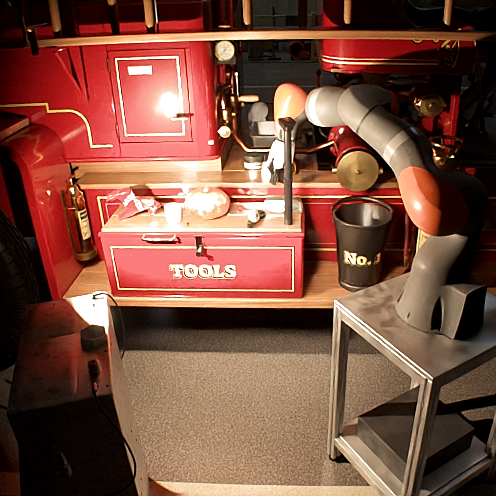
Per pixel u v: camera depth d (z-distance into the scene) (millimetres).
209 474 1905
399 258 2300
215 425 2126
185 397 2273
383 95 1551
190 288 2040
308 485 1859
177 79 1946
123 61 1918
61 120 2030
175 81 1950
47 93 1980
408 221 1973
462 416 2144
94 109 2006
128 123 2030
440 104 1945
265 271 1994
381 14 1763
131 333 2692
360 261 1998
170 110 2003
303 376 2392
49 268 1998
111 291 2061
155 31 1731
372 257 1996
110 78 1952
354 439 1865
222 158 2310
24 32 1586
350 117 1526
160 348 2581
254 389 2318
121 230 1943
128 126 2036
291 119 1791
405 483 1538
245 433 2087
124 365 2464
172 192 2185
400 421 1807
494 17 2972
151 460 1962
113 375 1244
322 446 2022
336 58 1861
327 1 1807
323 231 2249
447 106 2005
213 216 1963
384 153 1500
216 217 1994
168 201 2205
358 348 2568
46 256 1973
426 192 1331
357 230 1928
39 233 1927
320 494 1823
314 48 11354
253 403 2240
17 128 1933
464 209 1320
